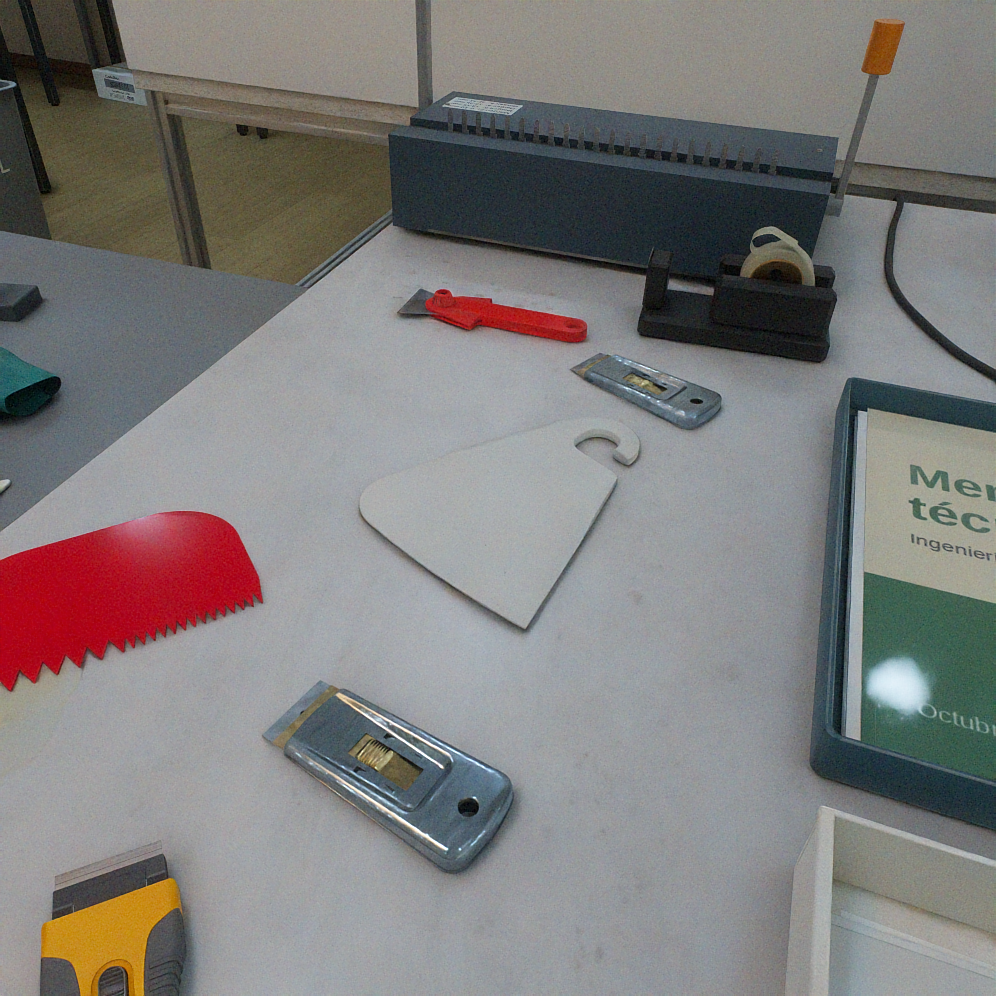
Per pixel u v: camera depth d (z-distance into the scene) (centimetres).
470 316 69.3
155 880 31.9
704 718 39.7
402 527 48.9
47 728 38.3
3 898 32.4
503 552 47.4
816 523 51.1
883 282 78.8
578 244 78.9
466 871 33.6
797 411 61.0
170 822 34.9
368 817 35.3
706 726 39.4
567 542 48.3
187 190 175.5
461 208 80.7
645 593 46.1
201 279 112.8
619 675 41.6
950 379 65.1
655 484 53.7
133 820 35.0
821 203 69.6
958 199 127.4
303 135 409.0
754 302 64.7
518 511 50.1
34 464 80.3
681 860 34.2
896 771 35.5
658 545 49.2
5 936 31.3
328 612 44.3
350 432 57.3
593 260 81.1
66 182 347.9
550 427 57.0
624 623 44.3
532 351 66.8
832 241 86.4
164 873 32.1
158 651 41.9
